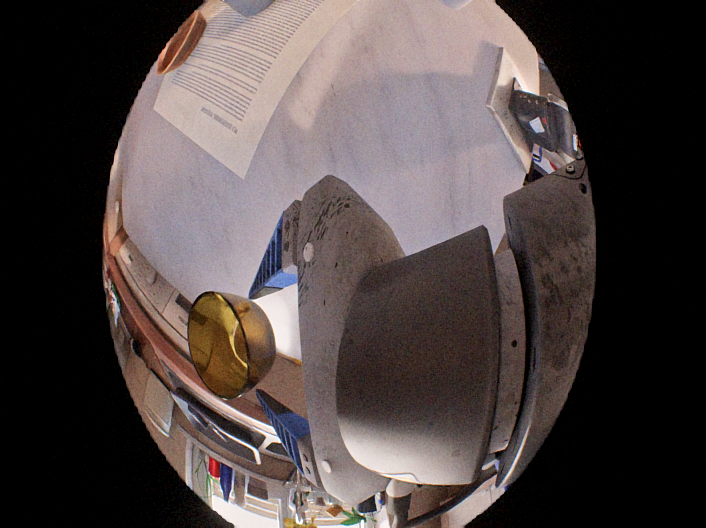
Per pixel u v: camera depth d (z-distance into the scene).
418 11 0.127
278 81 0.173
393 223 0.261
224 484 0.304
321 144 0.213
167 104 0.130
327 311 0.060
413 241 0.274
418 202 0.250
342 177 0.232
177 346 0.305
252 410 0.328
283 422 0.088
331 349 0.057
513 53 0.112
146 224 0.210
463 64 0.161
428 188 0.242
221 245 0.254
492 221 0.268
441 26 0.135
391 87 0.187
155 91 0.094
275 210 0.241
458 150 0.220
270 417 0.105
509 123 0.179
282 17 0.127
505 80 0.144
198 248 0.251
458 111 0.196
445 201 0.251
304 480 0.510
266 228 0.250
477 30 0.119
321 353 0.060
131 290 0.226
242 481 0.402
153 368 0.314
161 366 0.271
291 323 0.324
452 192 0.245
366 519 0.461
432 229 0.268
